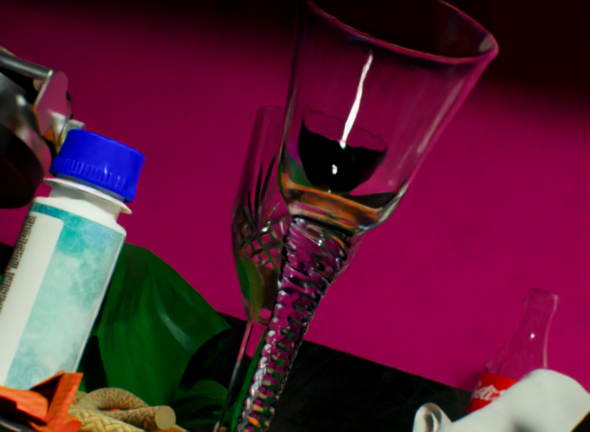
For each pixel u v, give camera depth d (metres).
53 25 1.369
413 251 1.166
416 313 1.151
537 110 1.159
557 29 1.171
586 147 1.134
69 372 0.495
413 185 1.182
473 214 1.155
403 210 1.179
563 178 1.135
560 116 1.150
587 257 1.110
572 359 1.093
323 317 1.181
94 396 0.609
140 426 0.536
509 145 1.160
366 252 1.182
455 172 1.171
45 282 0.488
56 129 0.701
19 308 0.487
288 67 1.257
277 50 1.266
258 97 1.261
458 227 1.157
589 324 1.095
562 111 1.150
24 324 0.486
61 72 0.671
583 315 1.099
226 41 1.289
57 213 0.492
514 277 1.128
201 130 1.273
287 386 1.150
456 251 1.152
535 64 1.170
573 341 1.096
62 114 0.702
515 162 1.154
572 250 1.116
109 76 1.327
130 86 1.315
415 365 1.139
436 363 1.133
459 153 1.174
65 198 0.498
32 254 0.491
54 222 0.491
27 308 0.487
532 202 1.139
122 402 0.632
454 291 1.144
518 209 1.142
